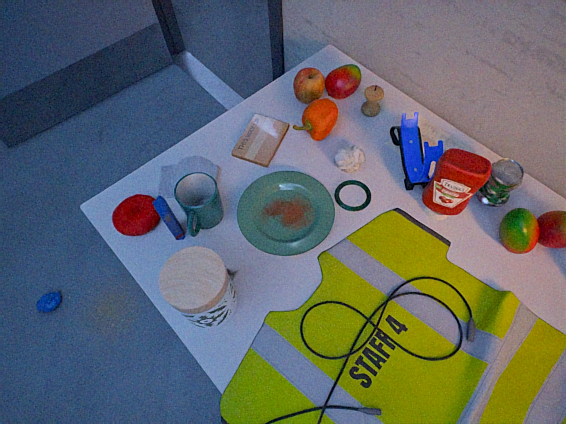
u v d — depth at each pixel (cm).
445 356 66.0
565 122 72.3
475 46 76.3
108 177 175.1
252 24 224.7
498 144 86.0
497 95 79.1
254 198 80.4
